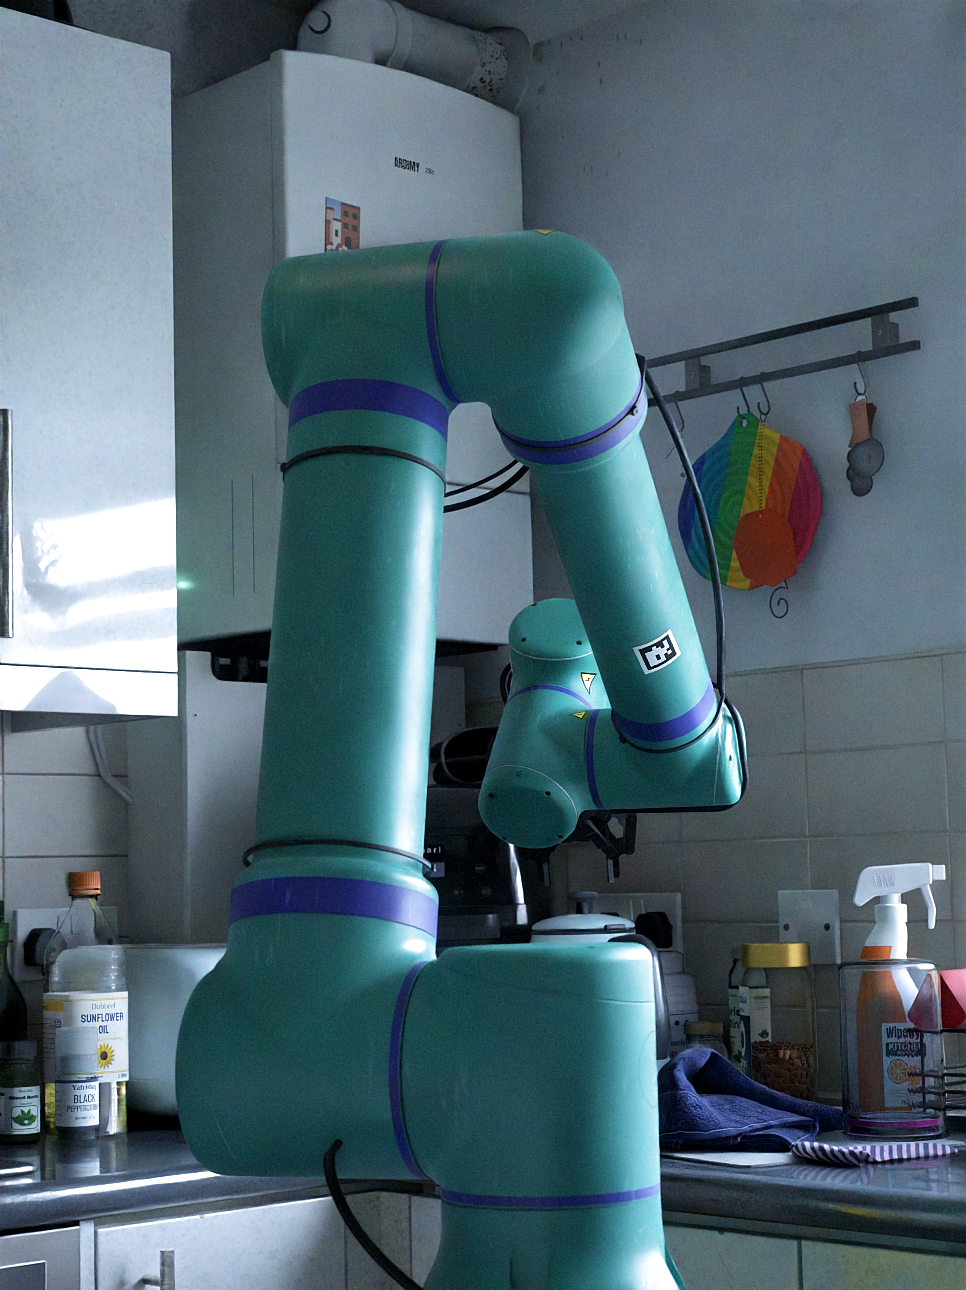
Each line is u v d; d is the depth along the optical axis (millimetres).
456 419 3002
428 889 1796
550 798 2304
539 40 3239
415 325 1904
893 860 2735
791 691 2855
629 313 3091
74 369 2610
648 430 3056
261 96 2890
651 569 2104
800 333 2847
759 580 2864
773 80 2935
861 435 2755
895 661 2747
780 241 2914
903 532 2758
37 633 2547
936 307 2741
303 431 1906
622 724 2267
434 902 1806
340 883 1750
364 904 1750
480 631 2998
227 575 2890
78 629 2584
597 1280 1639
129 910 2979
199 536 2935
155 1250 2241
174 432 2697
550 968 1663
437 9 3309
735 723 2303
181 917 2900
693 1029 2717
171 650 2667
